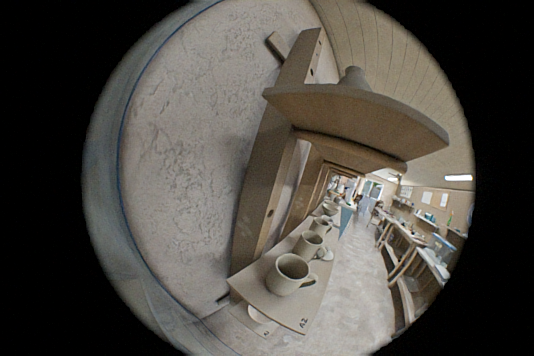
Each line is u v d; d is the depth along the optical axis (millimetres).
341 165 547
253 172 275
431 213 620
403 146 85
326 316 451
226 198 292
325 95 87
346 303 566
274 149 243
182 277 185
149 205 118
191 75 107
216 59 121
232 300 408
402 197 1935
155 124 98
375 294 553
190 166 185
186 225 201
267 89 122
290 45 231
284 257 238
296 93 102
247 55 163
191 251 219
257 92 247
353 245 1812
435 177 1100
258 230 266
